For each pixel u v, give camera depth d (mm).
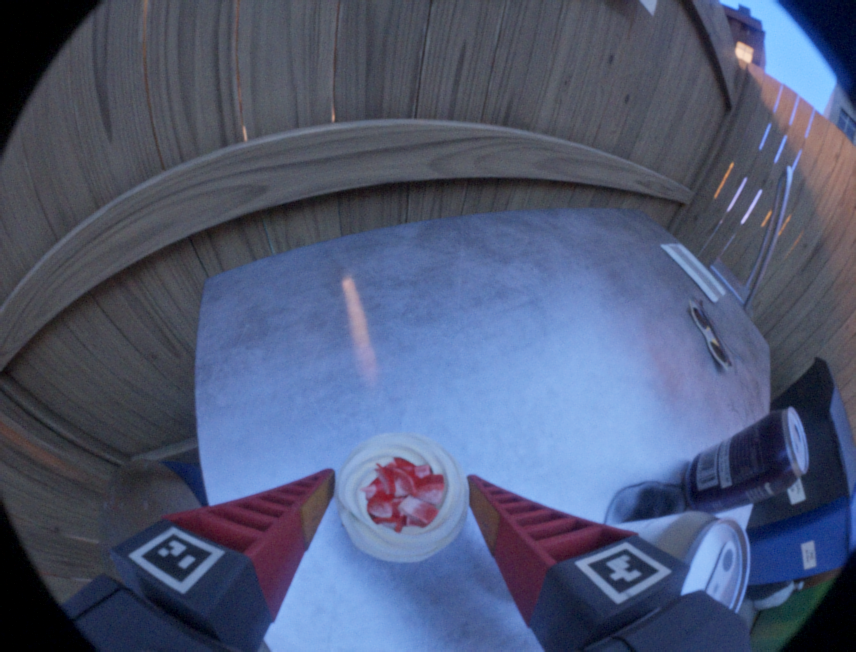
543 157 372
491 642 80
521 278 279
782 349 605
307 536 69
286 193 244
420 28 174
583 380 207
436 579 108
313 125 223
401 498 101
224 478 120
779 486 52
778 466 58
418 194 370
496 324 232
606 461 162
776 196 365
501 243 318
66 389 152
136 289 210
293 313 210
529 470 156
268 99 173
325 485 99
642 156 525
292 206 287
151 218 158
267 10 89
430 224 323
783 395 490
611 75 290
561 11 173
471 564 116
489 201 445
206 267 270
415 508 97
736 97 361
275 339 192
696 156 667
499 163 349
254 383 166
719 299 379
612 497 144
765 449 74
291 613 77
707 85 332
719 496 101
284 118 199
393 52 191
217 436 135
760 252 526
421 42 190
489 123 318
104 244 126
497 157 339
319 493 89
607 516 135
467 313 236
